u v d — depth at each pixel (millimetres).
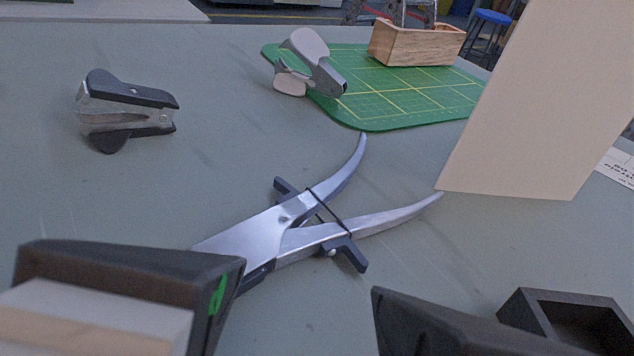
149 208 171
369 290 159
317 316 144
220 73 305
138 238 157
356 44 439
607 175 296
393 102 321
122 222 162
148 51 311
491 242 201
